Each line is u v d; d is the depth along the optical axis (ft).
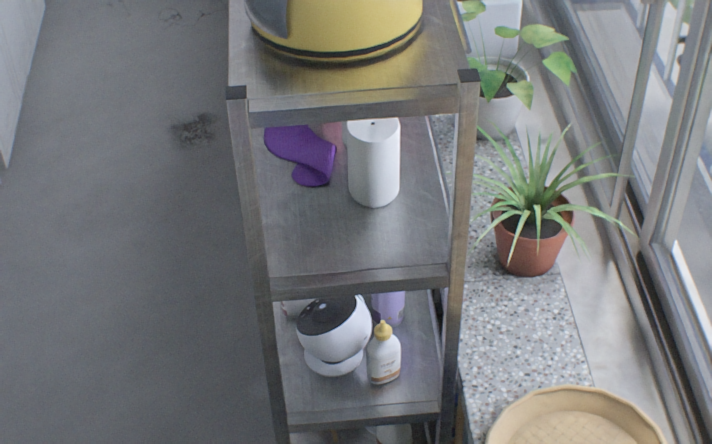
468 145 4.458
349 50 4.411
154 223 11.092
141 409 9.393
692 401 5.480
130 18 13.892
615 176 6.253
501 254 6.244
